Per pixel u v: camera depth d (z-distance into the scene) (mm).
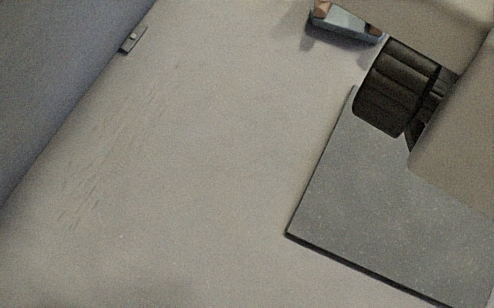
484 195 322
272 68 629
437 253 574
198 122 611
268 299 564
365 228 580
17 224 579
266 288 567
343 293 566
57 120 595
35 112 551
